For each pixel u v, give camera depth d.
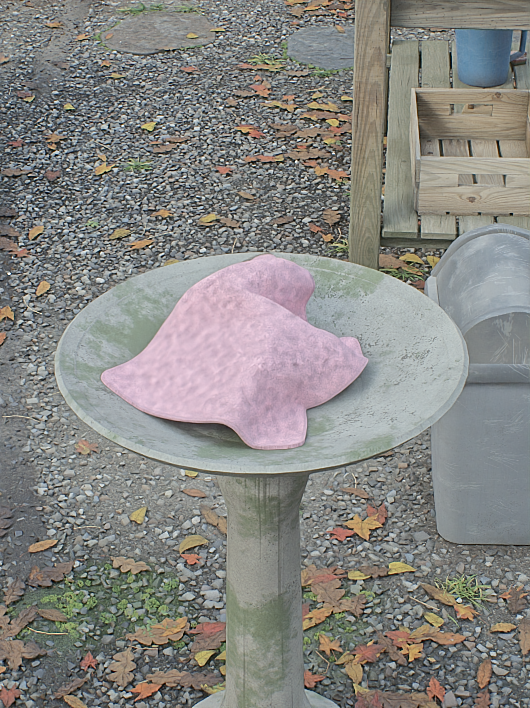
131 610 2.487
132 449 1.620
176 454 1.615
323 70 4.598
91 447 2.886
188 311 1.814
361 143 3.009
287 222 3.703
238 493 1.842
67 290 3.437
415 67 3.906
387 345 1.859
